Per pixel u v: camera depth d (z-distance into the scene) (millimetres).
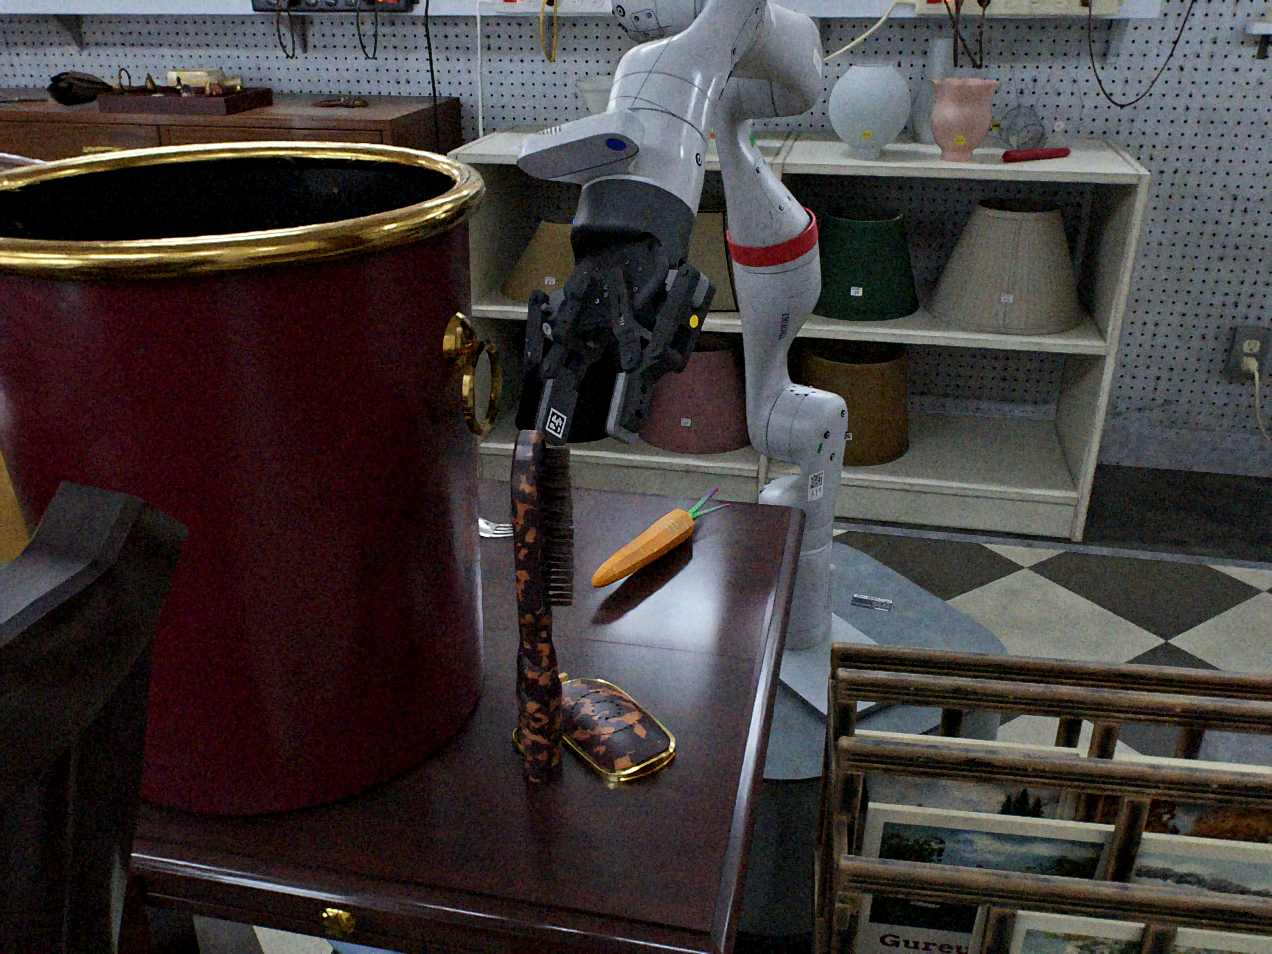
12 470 608
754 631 853
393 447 610
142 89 2446
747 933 1281
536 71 2497
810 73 984
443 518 666
